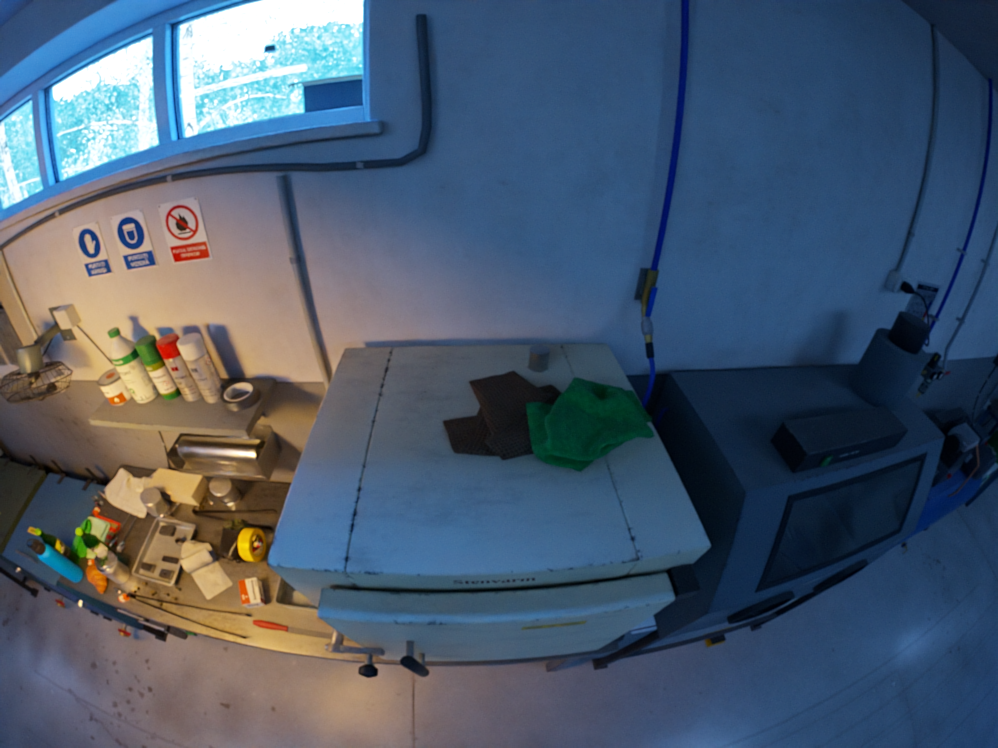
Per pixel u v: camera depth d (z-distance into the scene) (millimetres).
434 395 762
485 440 654
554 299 902
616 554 470
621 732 1007
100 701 704
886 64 450
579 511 535
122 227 689
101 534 925
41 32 267
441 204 752
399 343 957
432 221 773
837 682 920
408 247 806
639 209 770
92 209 644
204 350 838
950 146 549
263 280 826
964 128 487
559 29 530
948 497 1194
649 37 530
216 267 793
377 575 446
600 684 1240
